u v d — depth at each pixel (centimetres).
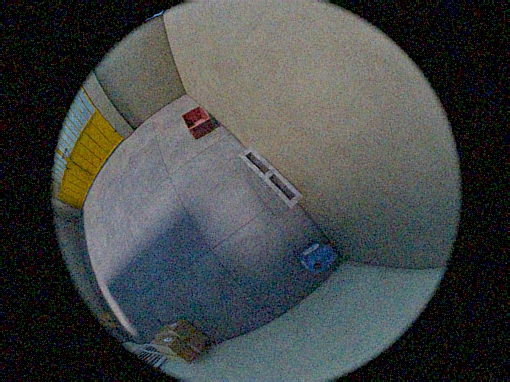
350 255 67.9
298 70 26.3
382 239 35.7
